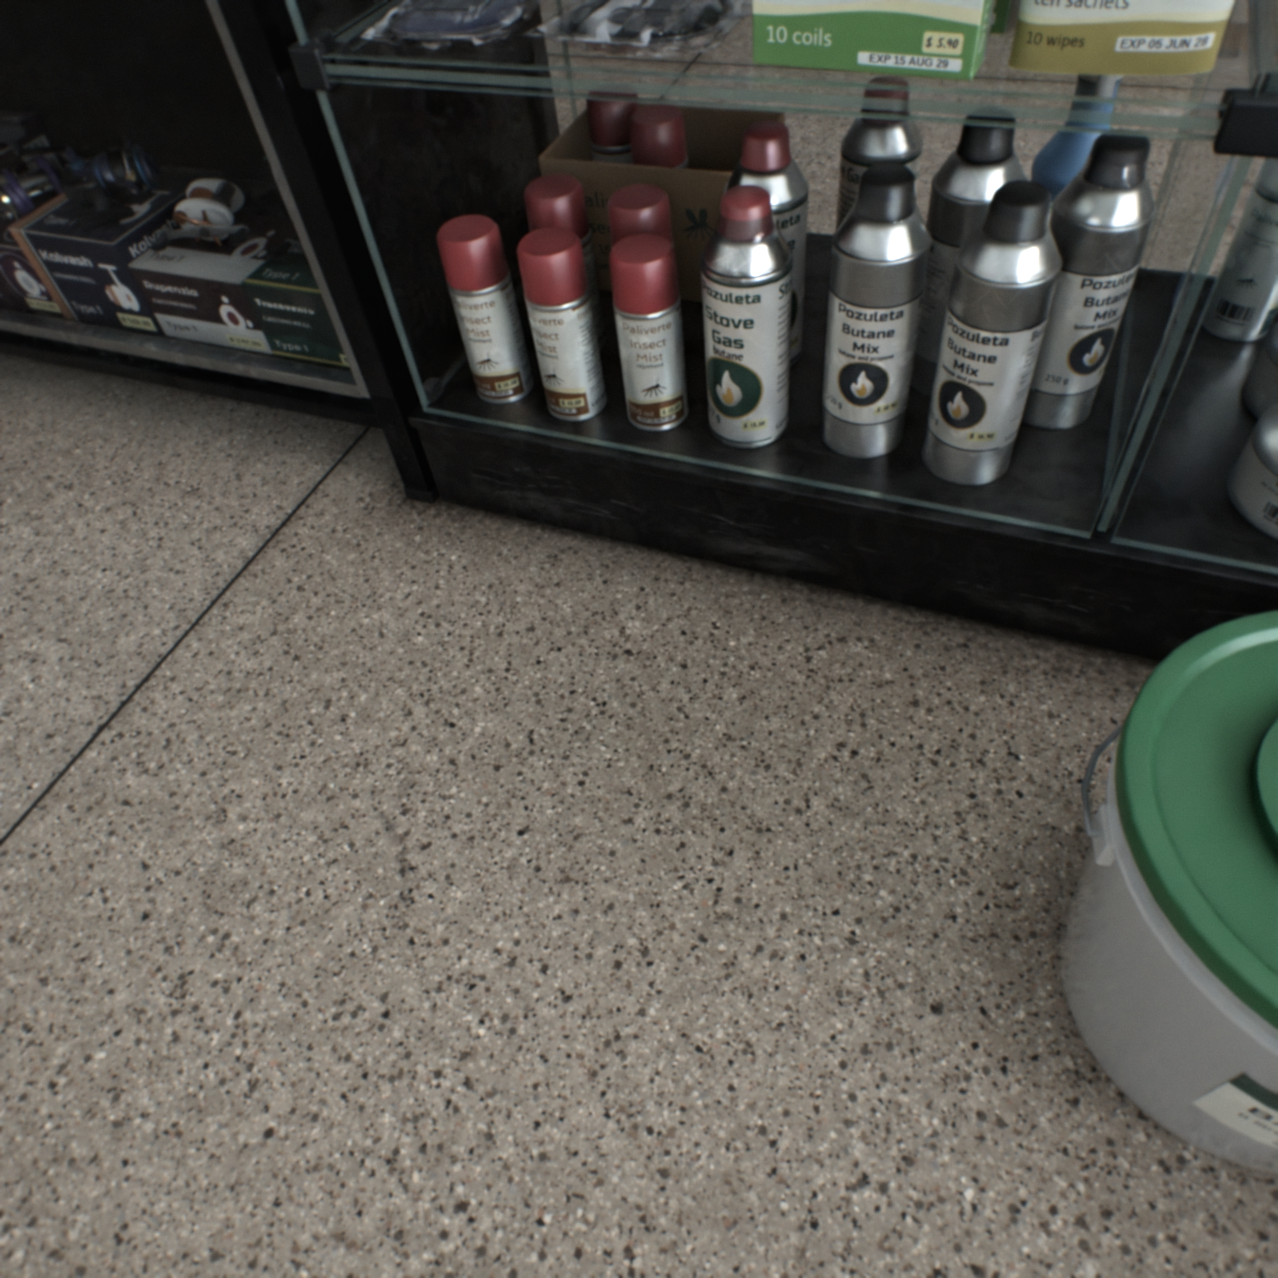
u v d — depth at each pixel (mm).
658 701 761
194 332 947
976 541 707
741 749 725
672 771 718
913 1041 578
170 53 1087
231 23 624
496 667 799
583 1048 592
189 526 954
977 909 628
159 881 695
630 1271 515
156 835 721
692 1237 522
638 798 705
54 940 672
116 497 995
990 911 626
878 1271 505
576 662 795
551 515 875
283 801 731
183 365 948
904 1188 528
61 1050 621
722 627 806
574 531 899
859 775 701
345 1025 615
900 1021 586
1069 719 716
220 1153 572
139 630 865
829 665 770
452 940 646
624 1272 515
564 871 672
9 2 1134
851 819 678
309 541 924
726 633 801
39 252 941
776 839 673
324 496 966
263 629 852
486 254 740
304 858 697
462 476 882
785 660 777
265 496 974
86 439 1069
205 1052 612
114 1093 600
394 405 852
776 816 685
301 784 740
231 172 1186
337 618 853
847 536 753
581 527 872
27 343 1016
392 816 714
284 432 1044
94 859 712
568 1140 559
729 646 792
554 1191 543
